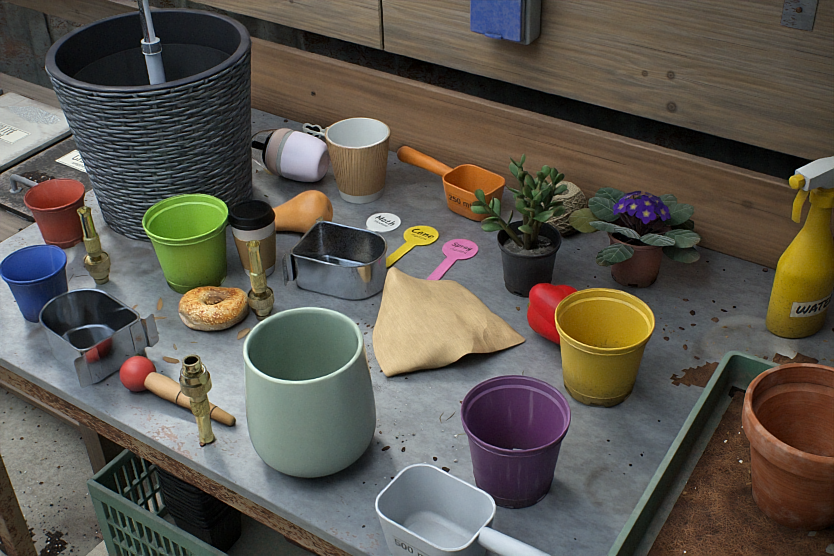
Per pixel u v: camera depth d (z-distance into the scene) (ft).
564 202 5.128
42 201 5.323
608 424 4.170
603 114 5.603
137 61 5.548
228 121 5.072
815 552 3.610
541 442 3.962
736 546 3.634
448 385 4.382
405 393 4.349
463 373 4.441
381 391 4.363
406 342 4.455
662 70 4.883
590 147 5.219
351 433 3.819
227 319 4.658
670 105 4.952
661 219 4.805
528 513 3.809
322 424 3.727
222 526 6.213
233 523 6.327
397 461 4.037
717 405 4.207
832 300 4.780
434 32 5.521
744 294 4.834
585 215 4.905
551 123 5.280
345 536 3.746
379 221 5.405
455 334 4.440
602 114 5.604
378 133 5.567
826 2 4.306
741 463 3.955
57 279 4.711
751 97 4.702
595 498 3.859
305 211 5.194
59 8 7.043
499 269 5.045
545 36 5.148
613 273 4.924
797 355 4.475
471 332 4.493
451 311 4.560
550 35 5.129
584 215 4.906
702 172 4.931
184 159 5.013
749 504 3.780
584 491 3.888
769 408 3.762
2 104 7.394
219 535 6.223
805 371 3.749
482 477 3.788
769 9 4.454
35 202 5.281
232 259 5.174
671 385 4.345
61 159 6.723
